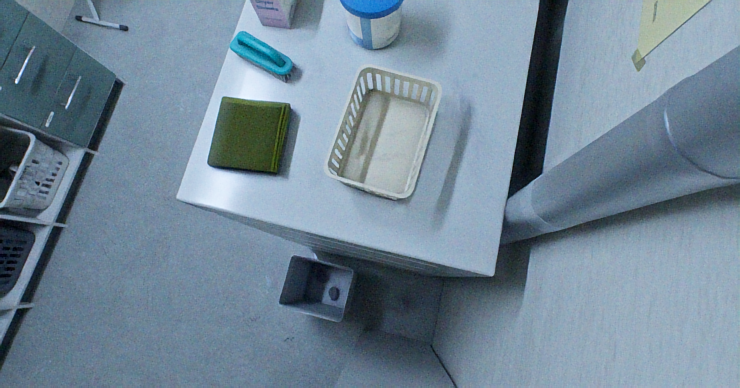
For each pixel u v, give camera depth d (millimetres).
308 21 861
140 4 2496
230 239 2111
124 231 2153
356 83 726
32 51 1734
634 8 609
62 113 1975
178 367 1972
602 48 692
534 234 694
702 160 293
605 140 405
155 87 2352
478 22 838
